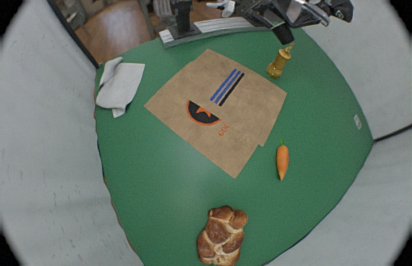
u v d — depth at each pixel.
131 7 2.221
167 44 0.530
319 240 0.268
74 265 0.093
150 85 0.486
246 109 0.463
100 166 0.387
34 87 0.135
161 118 0.447
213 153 0.420
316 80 0.533
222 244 0.293
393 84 0.201
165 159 0.412
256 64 0.530
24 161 0.093
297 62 0.558
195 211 0.371
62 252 0.090
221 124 0.446
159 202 0.375
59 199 0.160
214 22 0.564
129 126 0.439
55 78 0.221
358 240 0.132
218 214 0.323
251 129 0.443
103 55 1.633
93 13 2.384
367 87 0.414
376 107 0.383
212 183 0.396
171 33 0.521
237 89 0.484
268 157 0.421
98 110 0.455
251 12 0.266
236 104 0.467
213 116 0.453
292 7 0.859
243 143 0.431
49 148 0.178
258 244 0.338
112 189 0.376
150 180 0.392
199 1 2.131
